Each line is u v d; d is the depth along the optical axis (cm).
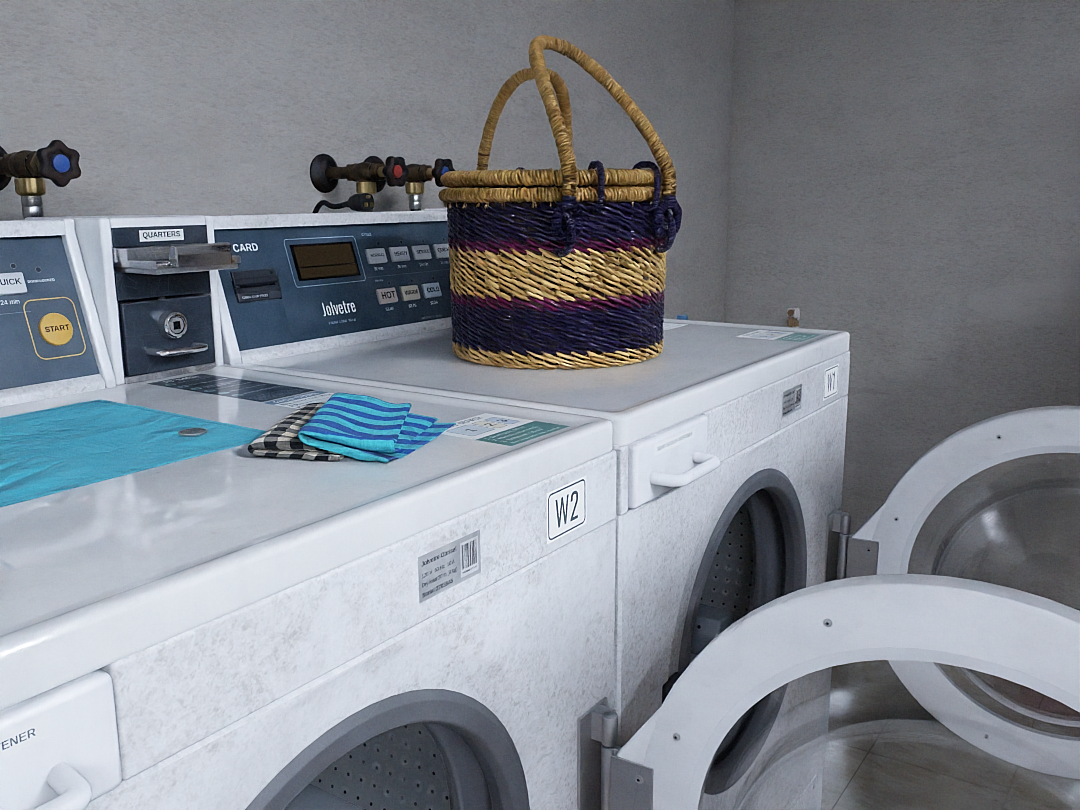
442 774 99.6
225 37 160.1
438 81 203.8
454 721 73.8
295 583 58.7
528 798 84.4
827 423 140.1
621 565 92.9
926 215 295.0
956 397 299.2
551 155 240.6
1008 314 287.1
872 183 302.1
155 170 152.3
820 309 318.1
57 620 47.2
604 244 113.2
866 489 319.9
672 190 114.7
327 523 61.0
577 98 247.3
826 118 306.5
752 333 145.0
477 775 86.2
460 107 210.4
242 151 165.3
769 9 310.5
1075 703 67.2
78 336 105.5
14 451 79.7
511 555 77.3
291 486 69.9
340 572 61.6
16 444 81.9
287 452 77.2
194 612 52.7
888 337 307.5
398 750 102.8
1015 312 285.9
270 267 128.1
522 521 78.0
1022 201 279.9
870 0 293.3
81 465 75.4
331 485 70.0
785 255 321.4
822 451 139.6
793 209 317.3
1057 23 267.6
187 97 155.5
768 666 79.0
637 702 98.9
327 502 66.1
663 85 283.5
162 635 51.2
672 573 102.4
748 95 319.1
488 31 215.4
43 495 67.8
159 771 52.0
